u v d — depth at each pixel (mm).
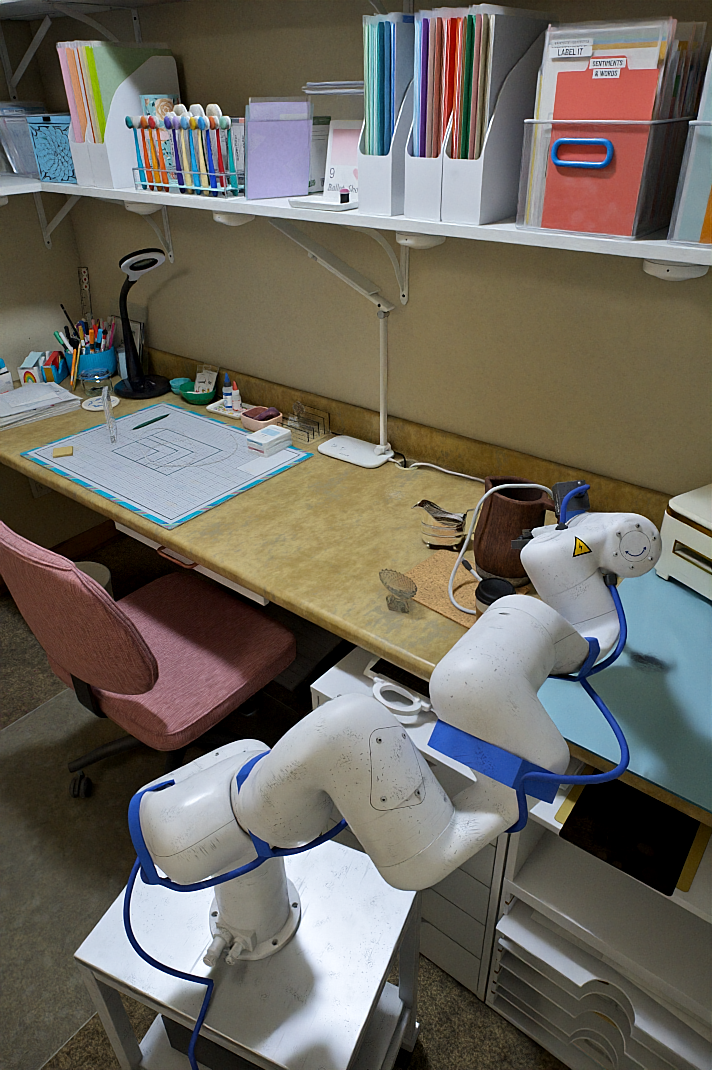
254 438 1794
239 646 1651
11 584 1383
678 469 1409
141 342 2356
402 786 578
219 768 723
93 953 946
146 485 1677
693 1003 1005
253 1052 849
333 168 1446
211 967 929
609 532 803
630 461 1464
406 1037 1250
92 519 2741
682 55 1003
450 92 1131
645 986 1094
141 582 2596
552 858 1190
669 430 1387
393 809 575
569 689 1088
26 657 2259
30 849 1682
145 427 1970
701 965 1042
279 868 907
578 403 1482
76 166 1752
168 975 921
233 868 855
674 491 1433
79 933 1512
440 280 1561
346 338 1799
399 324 1679
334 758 573
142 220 2093
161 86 1712
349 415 1877
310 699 2083
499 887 1183
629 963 1056
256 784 620
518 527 1248
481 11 1060
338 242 1688
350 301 1741
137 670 1342
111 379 2325
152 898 1010
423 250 1556
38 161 1843
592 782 602
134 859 1656
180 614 1758
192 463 1773
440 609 1263
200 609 1773
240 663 1606
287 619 2253
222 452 1825
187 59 1737
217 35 1653
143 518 1559
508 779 579
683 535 1255
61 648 1389
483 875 1199
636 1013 1077
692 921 1097
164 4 1710
